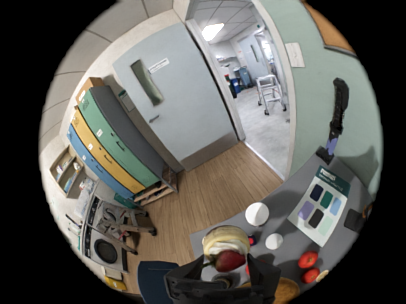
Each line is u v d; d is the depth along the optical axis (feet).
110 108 2.652
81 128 1.913
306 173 1.019
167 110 3.987
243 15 3.538
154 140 4.843
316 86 0.806
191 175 5.516
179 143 4.884
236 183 4.077
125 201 4.683
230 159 5.201
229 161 5.132
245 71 11.699
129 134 3.443
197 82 3.751
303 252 0.388
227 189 4.047
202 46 3.013
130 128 3.662
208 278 0.551
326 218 0.474
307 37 0.382
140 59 2.552
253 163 4.416
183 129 4.603
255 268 0.193
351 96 0.302
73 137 1.781
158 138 4.864
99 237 1.750
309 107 1.137
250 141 5.510
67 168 2.115
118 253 2.045
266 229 0.826
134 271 1.581
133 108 3.763
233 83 12.384
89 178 4.138
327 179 0.753
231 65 12.689
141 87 3.168
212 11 2.756
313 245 0.371
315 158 1.060
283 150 4.110
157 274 0.652
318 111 0.994
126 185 3.777
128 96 3.416
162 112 3.962
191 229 3.251
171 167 5.916
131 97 3.216
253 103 8.910
